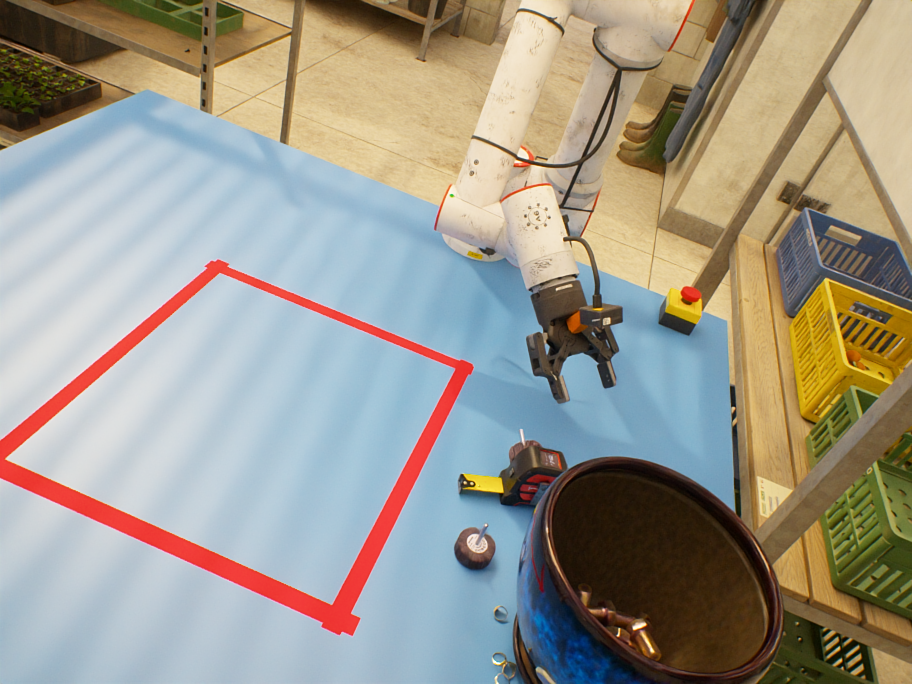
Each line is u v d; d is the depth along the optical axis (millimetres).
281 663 731
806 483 1100
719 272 2362
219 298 1133
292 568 814
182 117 1553
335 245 1337
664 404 1238
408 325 1212
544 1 1024
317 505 887
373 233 1405
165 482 854
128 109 1514
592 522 830
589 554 848
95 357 972
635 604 845
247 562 804
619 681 605
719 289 3225
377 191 1539
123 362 979
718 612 766
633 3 1003
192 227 1258
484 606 843
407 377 1112
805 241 2036
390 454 982
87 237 1160
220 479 878
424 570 858
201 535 814
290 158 1545
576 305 971
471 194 1077
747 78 3068
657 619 825
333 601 797
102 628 710
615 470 788
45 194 1216
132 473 851
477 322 1273
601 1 1014
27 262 1078
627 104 1156
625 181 3897
